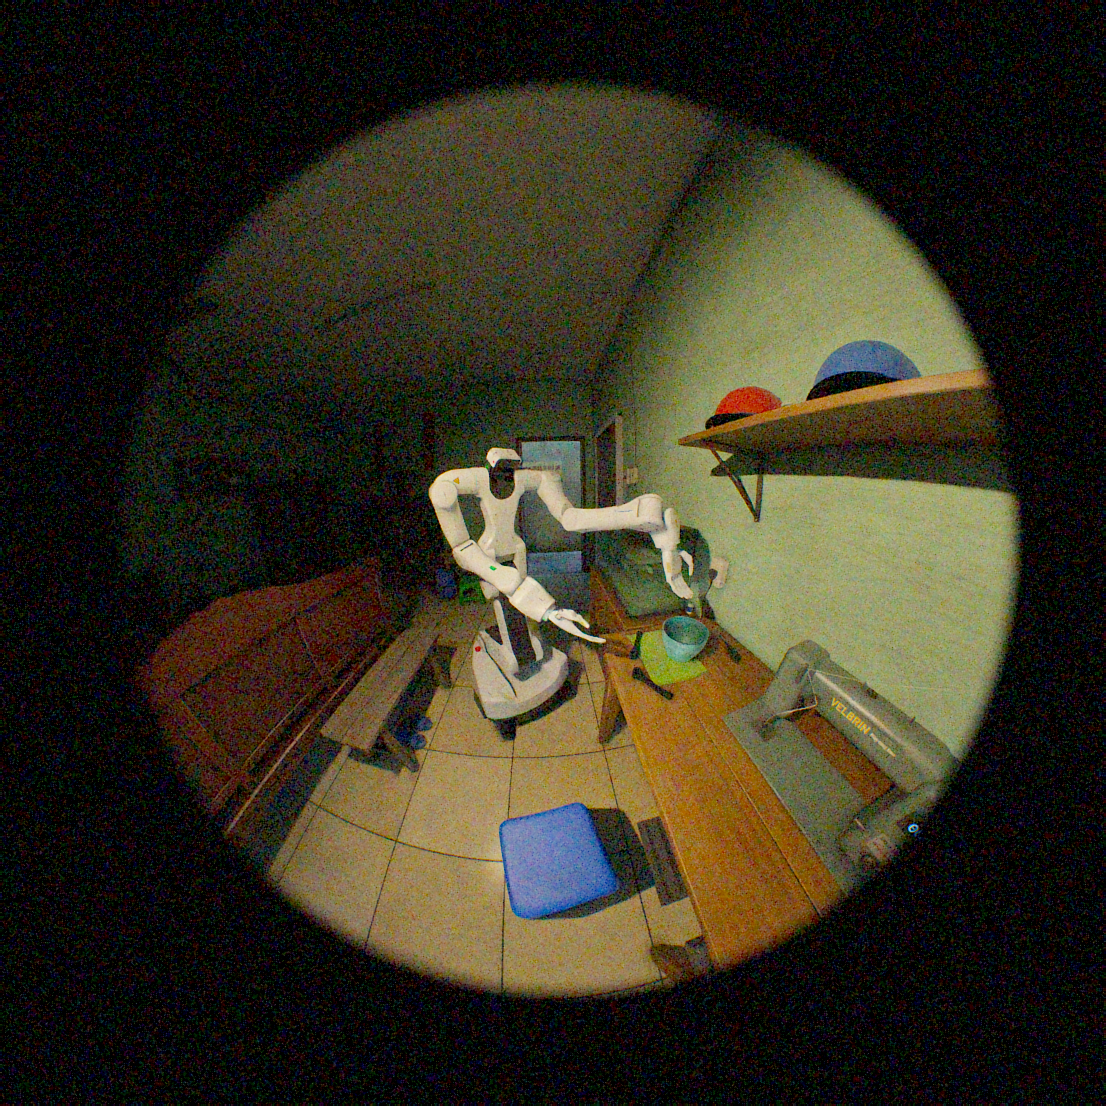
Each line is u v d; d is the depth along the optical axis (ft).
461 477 2.259
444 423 8.699
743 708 1.222
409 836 1.022
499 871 0.893
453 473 2.219
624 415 5.630
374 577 3.445
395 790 1.591
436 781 1.960
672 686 1.670
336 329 2.686
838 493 0.968
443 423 8.693
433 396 8.286
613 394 6.306
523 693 3.067
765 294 0.963
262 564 4.418
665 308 2.643
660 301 2.699
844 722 0.405
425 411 8.418
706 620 2.618
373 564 3.371
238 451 2.889
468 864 0.903
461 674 4.447
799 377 1.057
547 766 2.498
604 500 8.061
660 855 0.961
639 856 1.061
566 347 6.263
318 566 7.039
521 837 0.906
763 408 1.091
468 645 5.548
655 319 3.058
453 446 9.024
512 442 9.298
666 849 1.013
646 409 4.287
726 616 2.383
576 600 8.267
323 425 7.429
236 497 3.105
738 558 2.218
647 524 1.934
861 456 0.722
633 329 4.054
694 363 2.446
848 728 0.369
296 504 5.745
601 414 7.986
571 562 12.704
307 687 1.525
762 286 0.938
